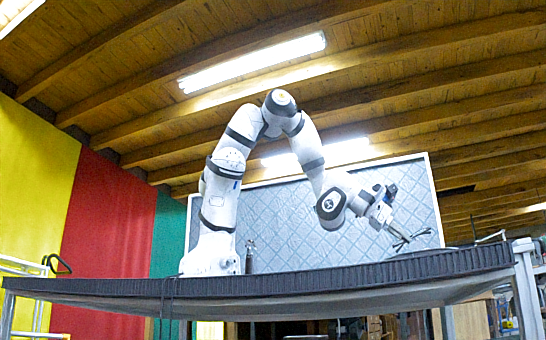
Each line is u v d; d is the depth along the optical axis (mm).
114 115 3884
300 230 2128
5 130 3012
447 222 7948
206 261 847
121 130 3995
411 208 1927
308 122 1221
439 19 2686
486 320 3630
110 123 4034
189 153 4775
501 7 2494
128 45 2914
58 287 912
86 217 3916
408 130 4314
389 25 2783
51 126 3593
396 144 4480
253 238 2226
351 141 4165
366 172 2118
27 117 3286
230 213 996
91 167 4119
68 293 900
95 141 4163
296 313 1881
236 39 2819
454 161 4682
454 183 5572
